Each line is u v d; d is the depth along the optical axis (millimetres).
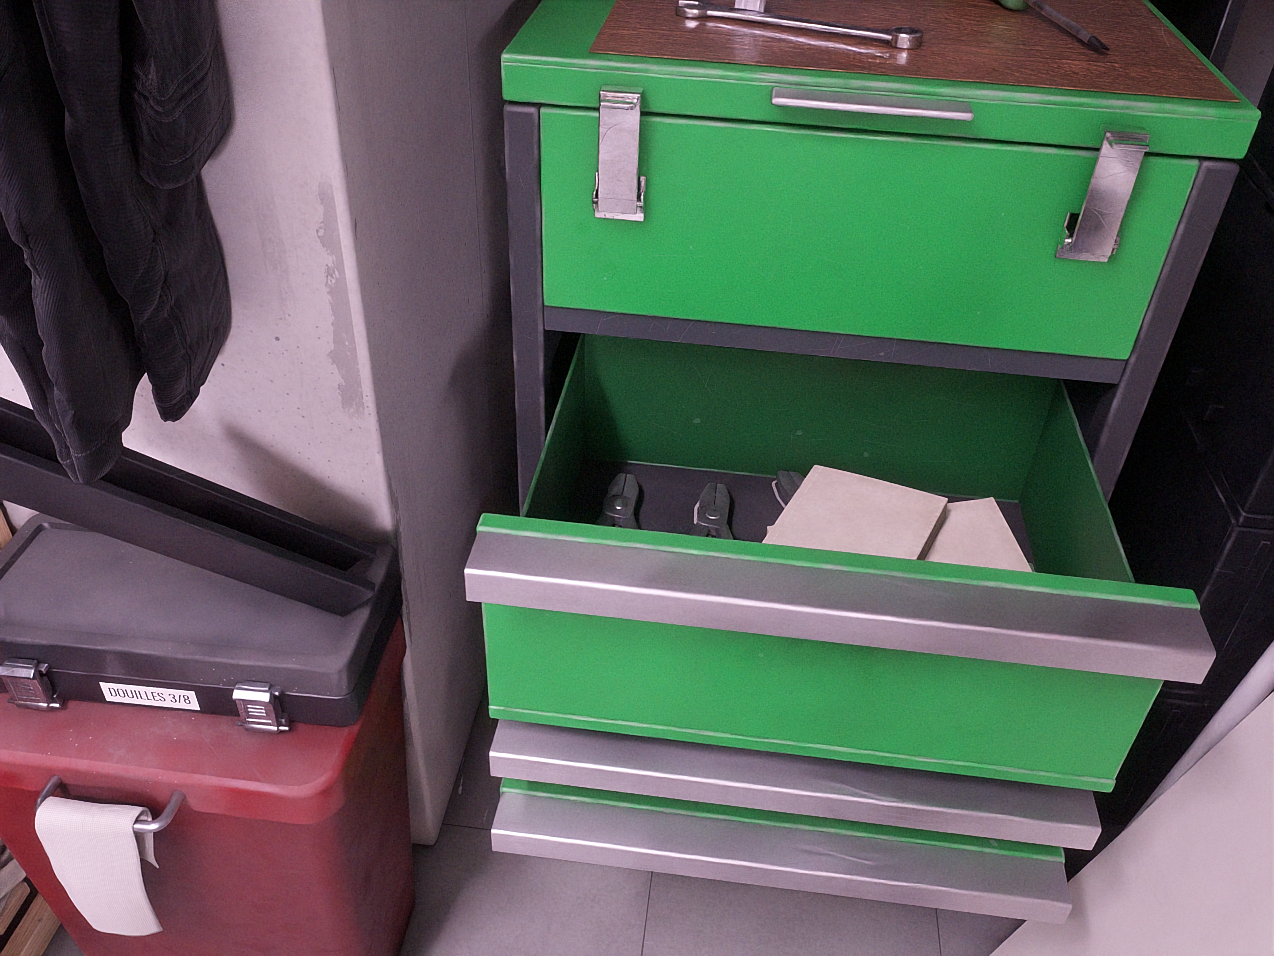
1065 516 779
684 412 888
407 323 863
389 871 963
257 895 844
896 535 762
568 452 833
